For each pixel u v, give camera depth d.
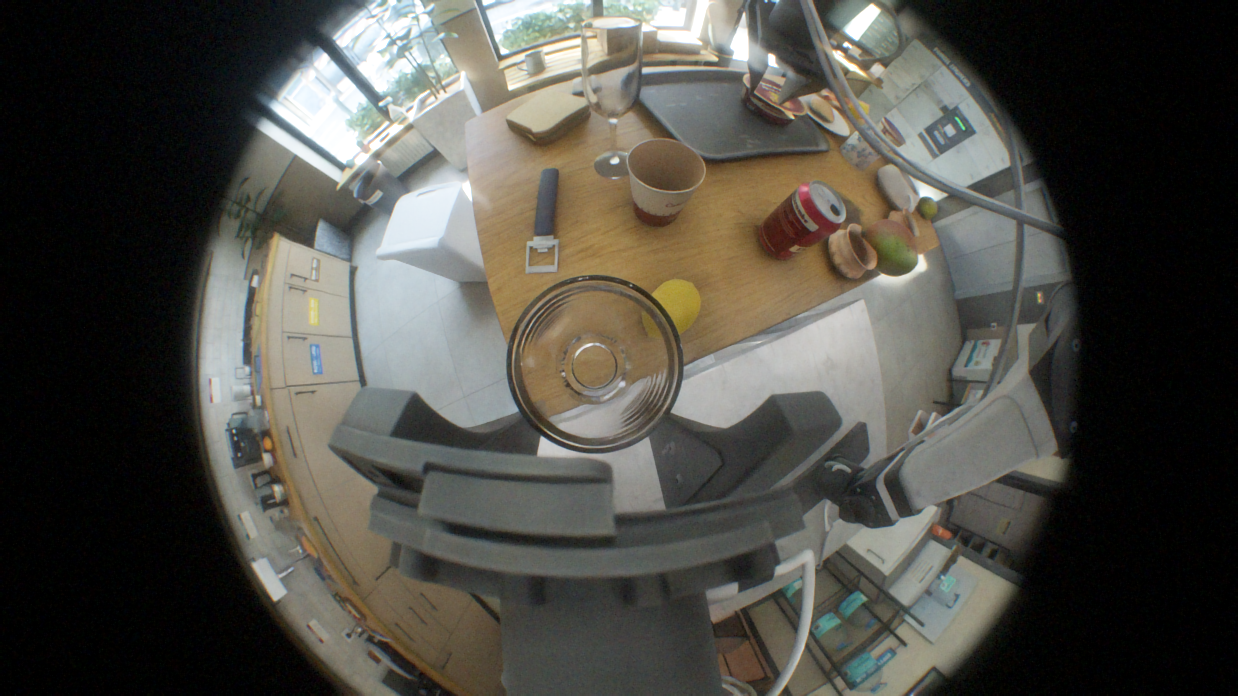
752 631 0.997
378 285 1.144
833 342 0.286
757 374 0.279
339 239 0.932
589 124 0.289
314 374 0.644
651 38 0.670
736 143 0.298
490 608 1.175
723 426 0.276
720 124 0.297
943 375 1.433
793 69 0.094
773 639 0.825
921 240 0.334
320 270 0.715
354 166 0.653
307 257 0.571
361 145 0.563
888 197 0.306
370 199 0.827
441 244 0.655
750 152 0.280
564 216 0.287
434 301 1.179
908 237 0.203
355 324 1.118
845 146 0.298
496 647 0.852
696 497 0.085
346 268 0.987
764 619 1.036
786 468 0.058
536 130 0.253
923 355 1.394
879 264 0.263
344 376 0.902
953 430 0.080
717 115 0.297
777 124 0.298
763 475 0.058
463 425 1.190
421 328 1.174
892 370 1.354
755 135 0.300
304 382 0.555
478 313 1.198
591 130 0.289
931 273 1.427
